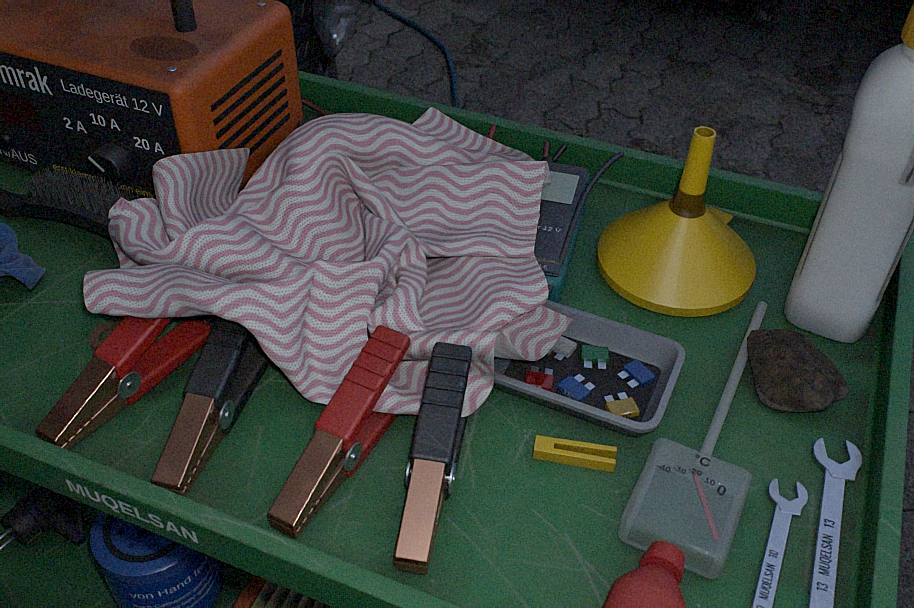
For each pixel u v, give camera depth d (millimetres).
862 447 561
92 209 658
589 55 2561
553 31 2671
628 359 610
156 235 638
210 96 662
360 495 528
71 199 661
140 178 702
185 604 763
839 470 543
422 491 494
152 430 560
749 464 550
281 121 766
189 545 498
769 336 598
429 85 2421
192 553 737
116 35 681
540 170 659
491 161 666
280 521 495
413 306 578
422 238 652
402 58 2527
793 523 519
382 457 548
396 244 595
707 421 574
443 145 696
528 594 483
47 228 706
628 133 2262
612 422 550
